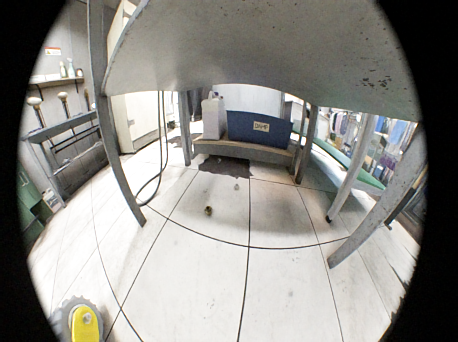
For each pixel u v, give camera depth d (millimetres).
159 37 52
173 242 251
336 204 194
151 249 214
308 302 81
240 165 638
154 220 300
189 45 93
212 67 197
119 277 100
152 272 163
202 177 528
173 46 82
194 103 579
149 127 1141
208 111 555
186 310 116
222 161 676
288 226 280
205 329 89
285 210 338
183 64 153
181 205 373
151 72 127
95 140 547
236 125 575
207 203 387
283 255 209
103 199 303
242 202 390
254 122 533
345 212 216
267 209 354
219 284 175
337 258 91
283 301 114
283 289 137
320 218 261
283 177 524
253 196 414
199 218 331
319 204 322
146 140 1151
